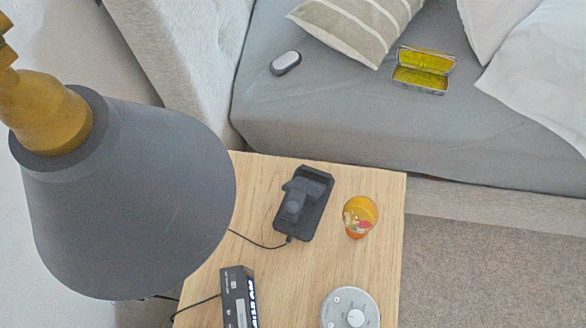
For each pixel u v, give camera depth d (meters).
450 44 1.192
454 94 1.124
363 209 0.781
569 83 1.057
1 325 0.626
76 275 0.328
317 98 1.131
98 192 0.276
